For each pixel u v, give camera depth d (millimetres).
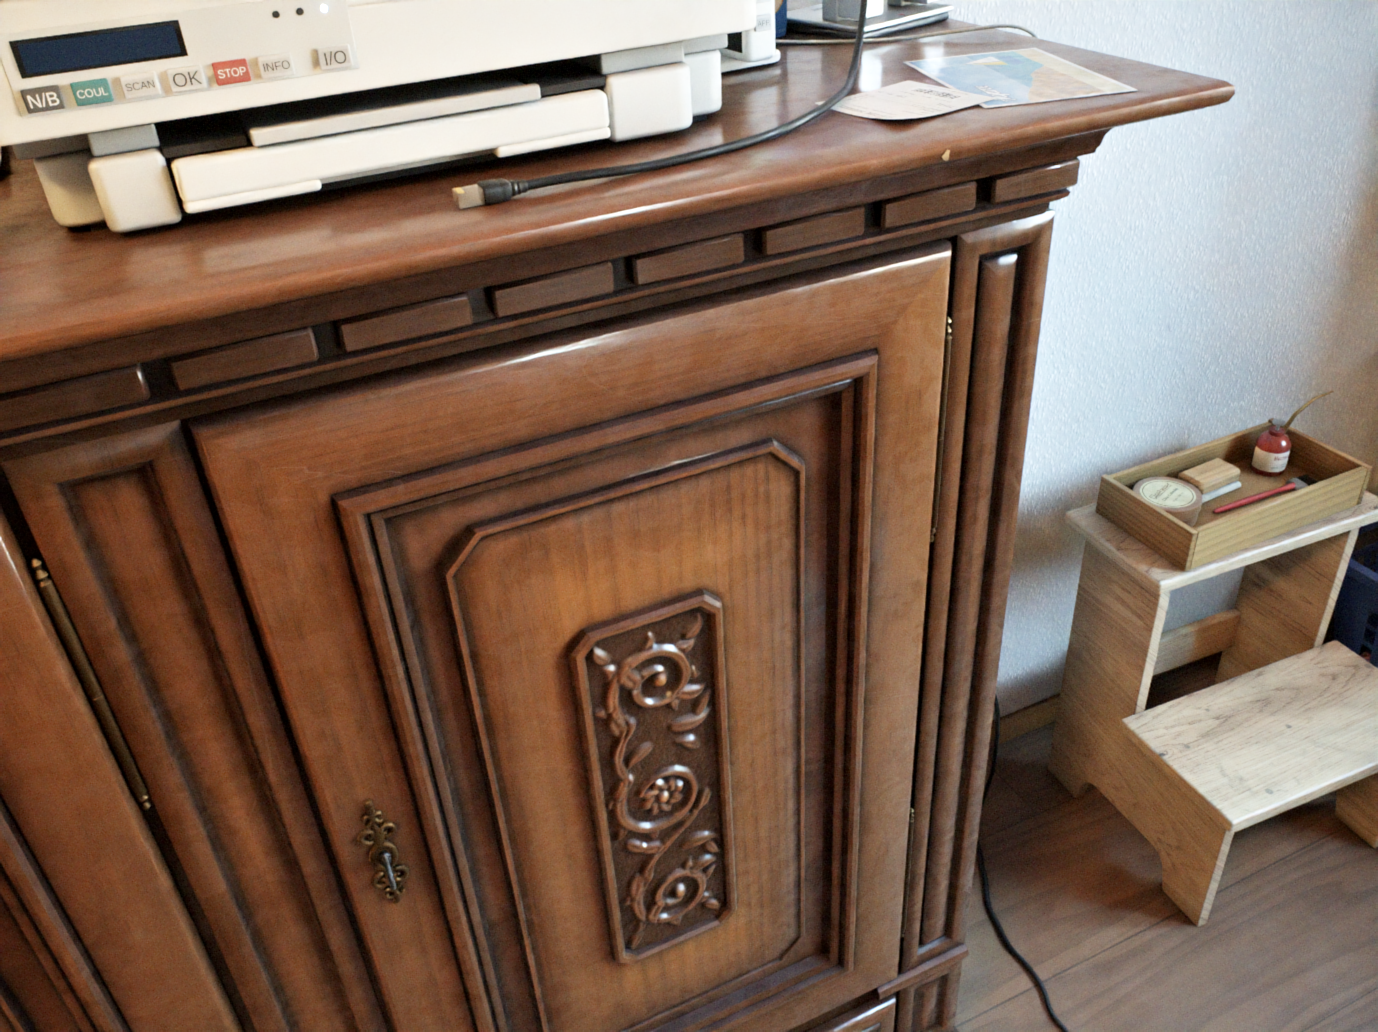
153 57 559
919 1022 1353
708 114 751
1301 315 1719
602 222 601
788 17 960
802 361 787
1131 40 1336
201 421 637
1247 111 1470
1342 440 1929
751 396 773
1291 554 1691
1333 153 1577
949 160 679
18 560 627
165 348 590
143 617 688
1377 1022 1462
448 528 744
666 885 1005
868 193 729
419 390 675
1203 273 1582
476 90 660
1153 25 1339
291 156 608
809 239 732
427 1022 953
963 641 1034
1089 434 1642
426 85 679
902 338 816
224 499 657
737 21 678
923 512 913
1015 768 1862
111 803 721
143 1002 811
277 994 886
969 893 1253
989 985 1538
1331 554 1623
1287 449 1593
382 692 770
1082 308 1514
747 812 1007
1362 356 1837
